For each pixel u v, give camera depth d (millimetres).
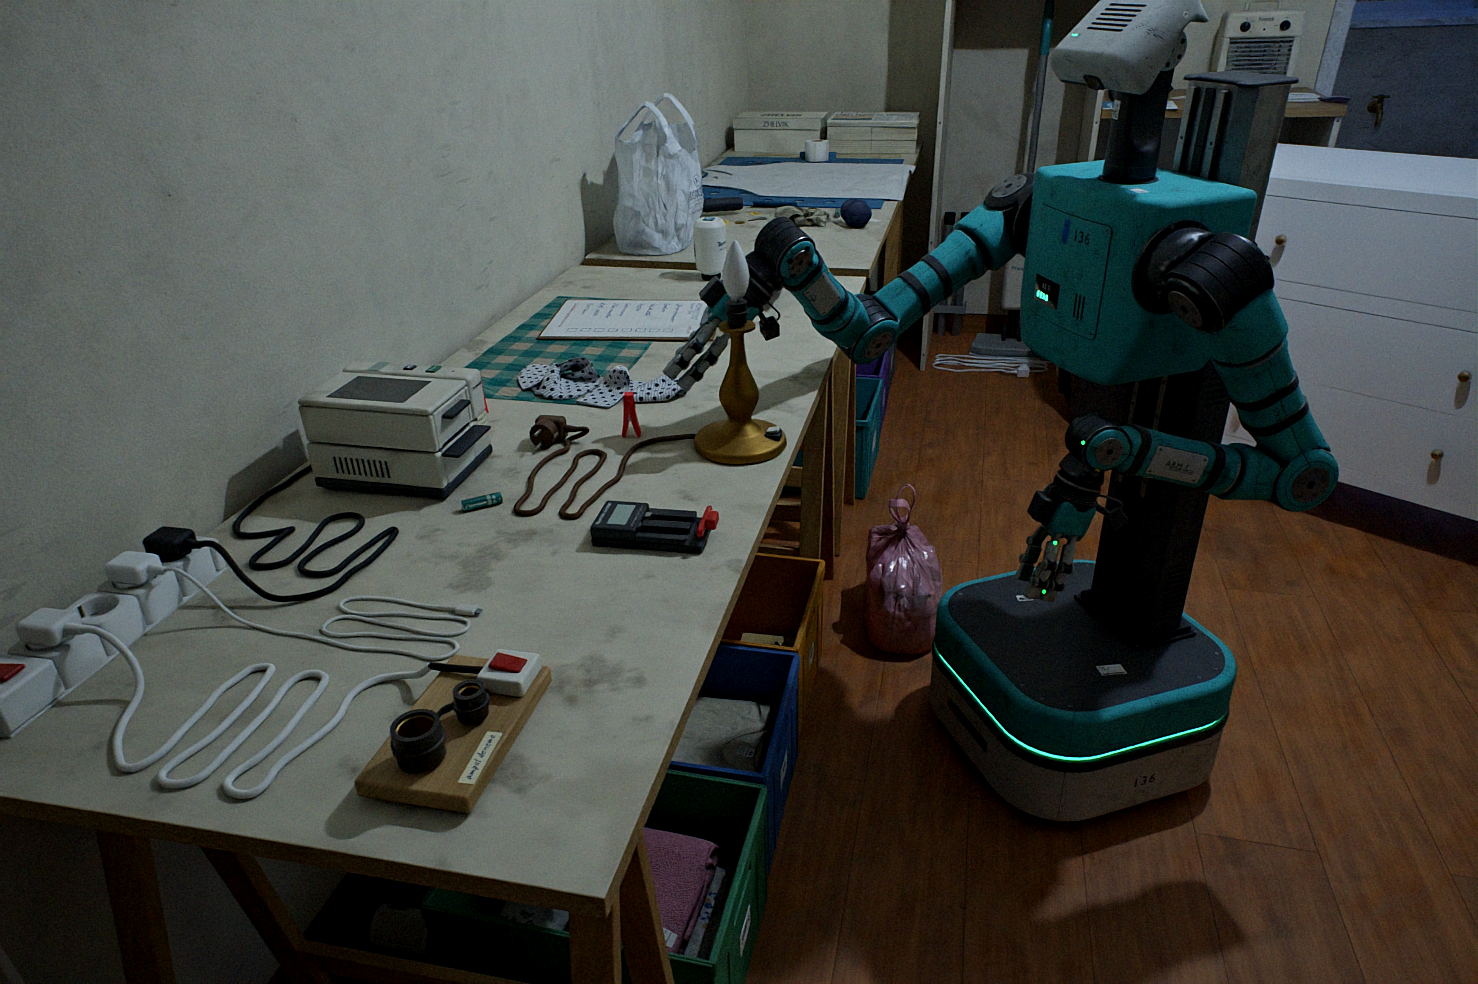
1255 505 2755
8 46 968
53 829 1090
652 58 2734
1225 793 1837
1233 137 1414
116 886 1079
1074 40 1371
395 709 941
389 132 1570
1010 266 3688
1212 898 1640
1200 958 1545
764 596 2179
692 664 987
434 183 1708
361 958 1324
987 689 1763
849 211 2490
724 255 2125
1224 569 2482
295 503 1306
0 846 1032
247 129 1274
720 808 1579
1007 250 1640
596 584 1118
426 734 820
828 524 2376
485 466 1386
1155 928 1592
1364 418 2484
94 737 921
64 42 1023
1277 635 2244
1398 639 2223
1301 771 1882
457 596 1104
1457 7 4684
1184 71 3469
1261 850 1723
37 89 999
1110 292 1411
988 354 3790
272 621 1073
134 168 1114
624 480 1338
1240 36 3228
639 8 2605
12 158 979
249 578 1149
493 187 1913
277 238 1342
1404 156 2595
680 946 1427
